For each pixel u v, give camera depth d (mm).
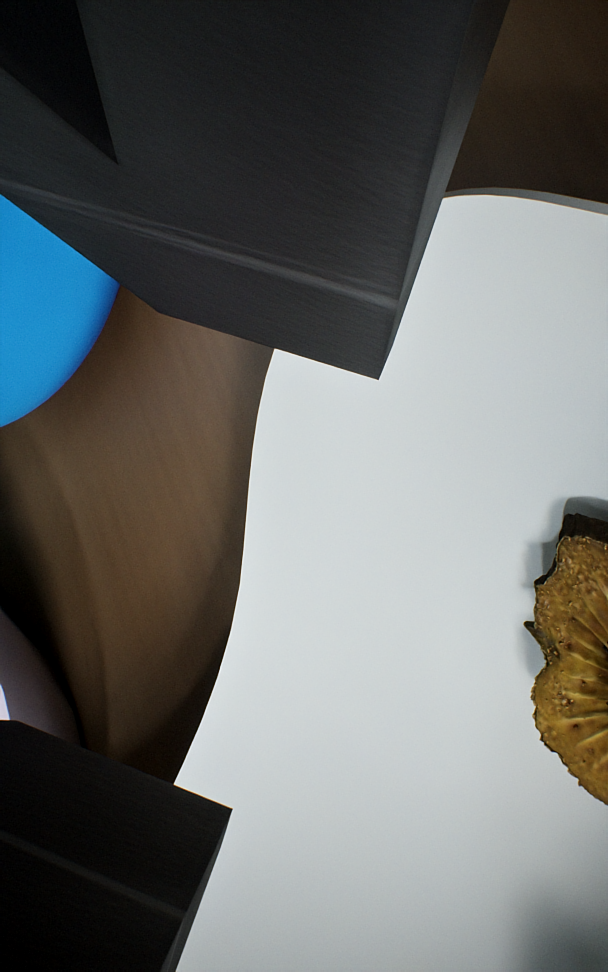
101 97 52
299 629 240
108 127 57
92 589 295
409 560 223
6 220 255
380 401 212
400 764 238
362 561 229
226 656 247
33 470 305
